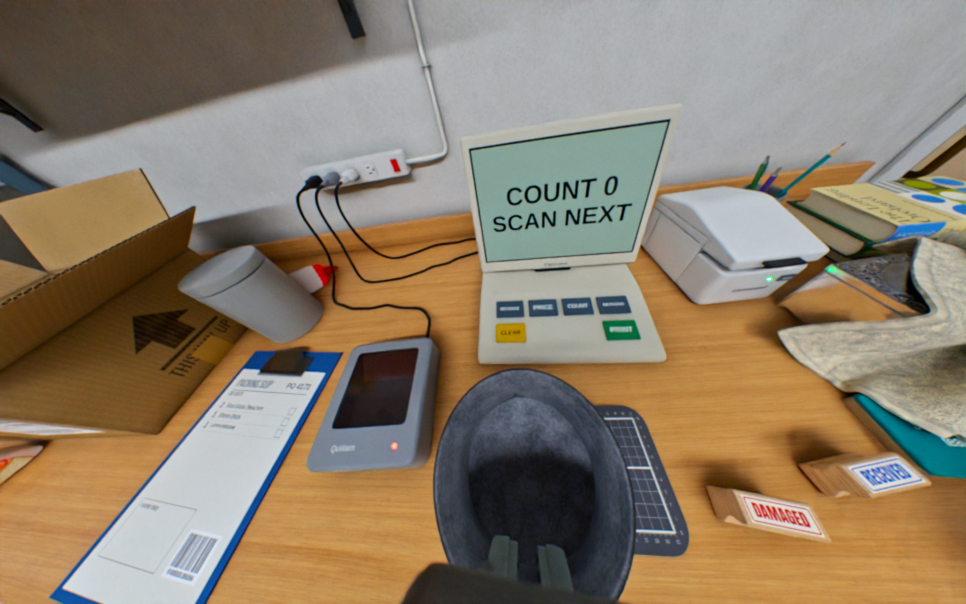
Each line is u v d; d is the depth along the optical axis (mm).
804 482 211
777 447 231
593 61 380
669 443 249
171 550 243
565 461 239
